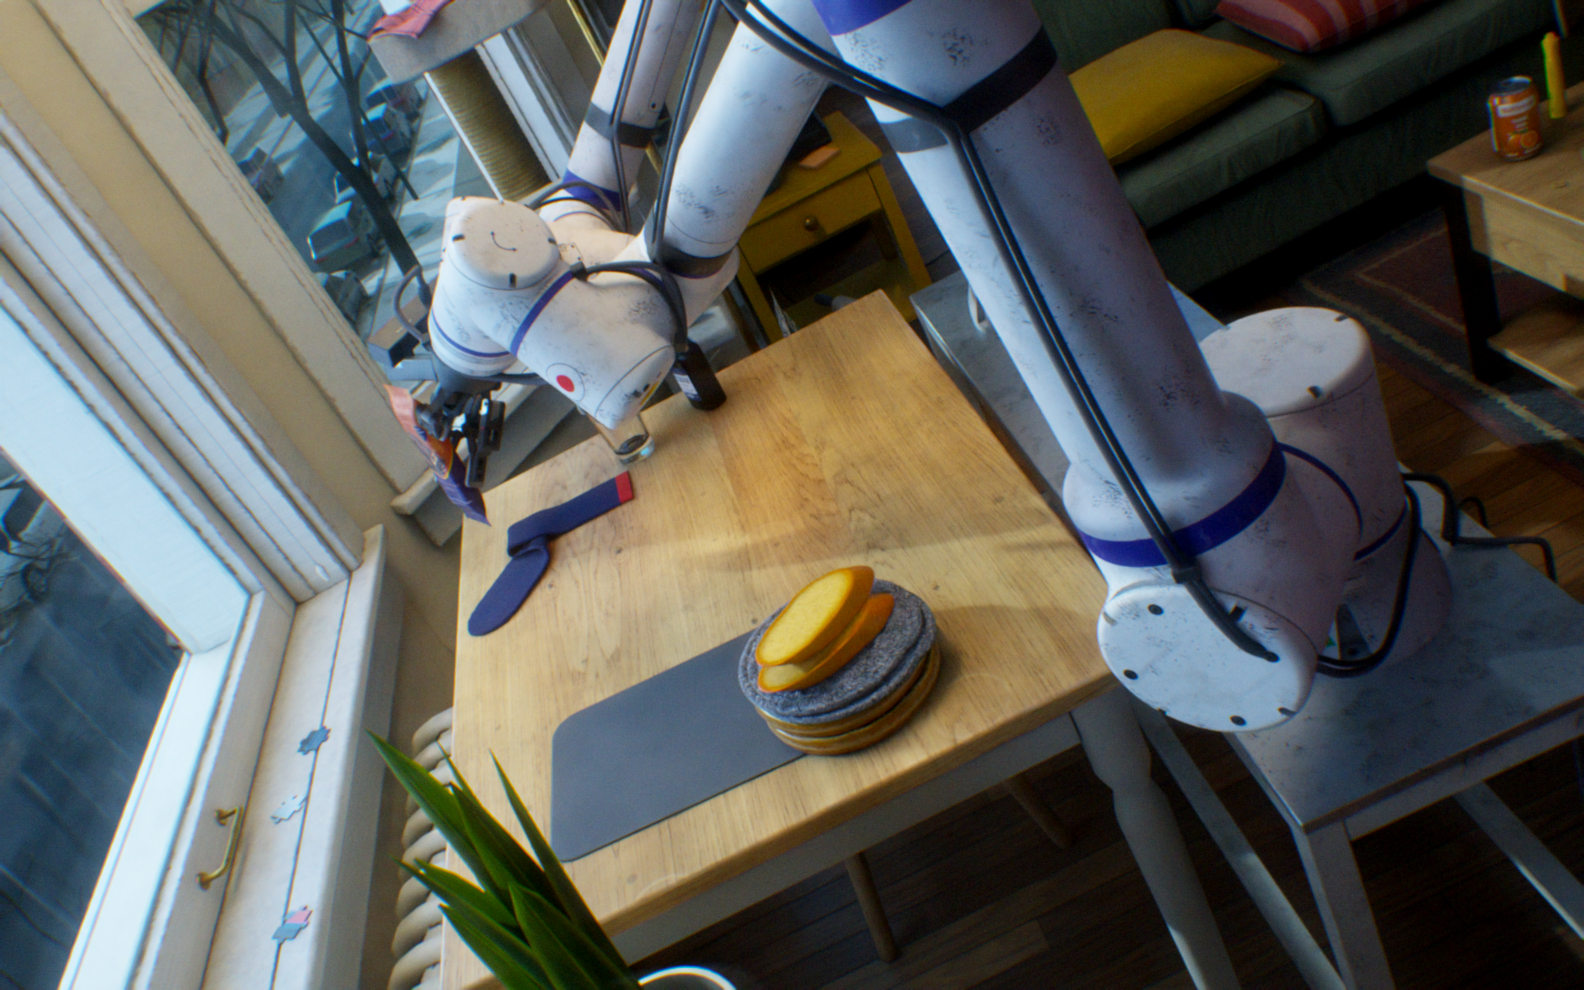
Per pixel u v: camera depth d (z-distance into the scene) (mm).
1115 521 913
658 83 1596
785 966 1938
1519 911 1537
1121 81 2598
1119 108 2533
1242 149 2507
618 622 1481
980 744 1106
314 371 2145
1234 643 909
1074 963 1735
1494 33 2493
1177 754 1762
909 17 753
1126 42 2939
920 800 1193
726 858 1114
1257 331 1113
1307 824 1049
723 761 1210
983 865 1928
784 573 1415
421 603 2330
